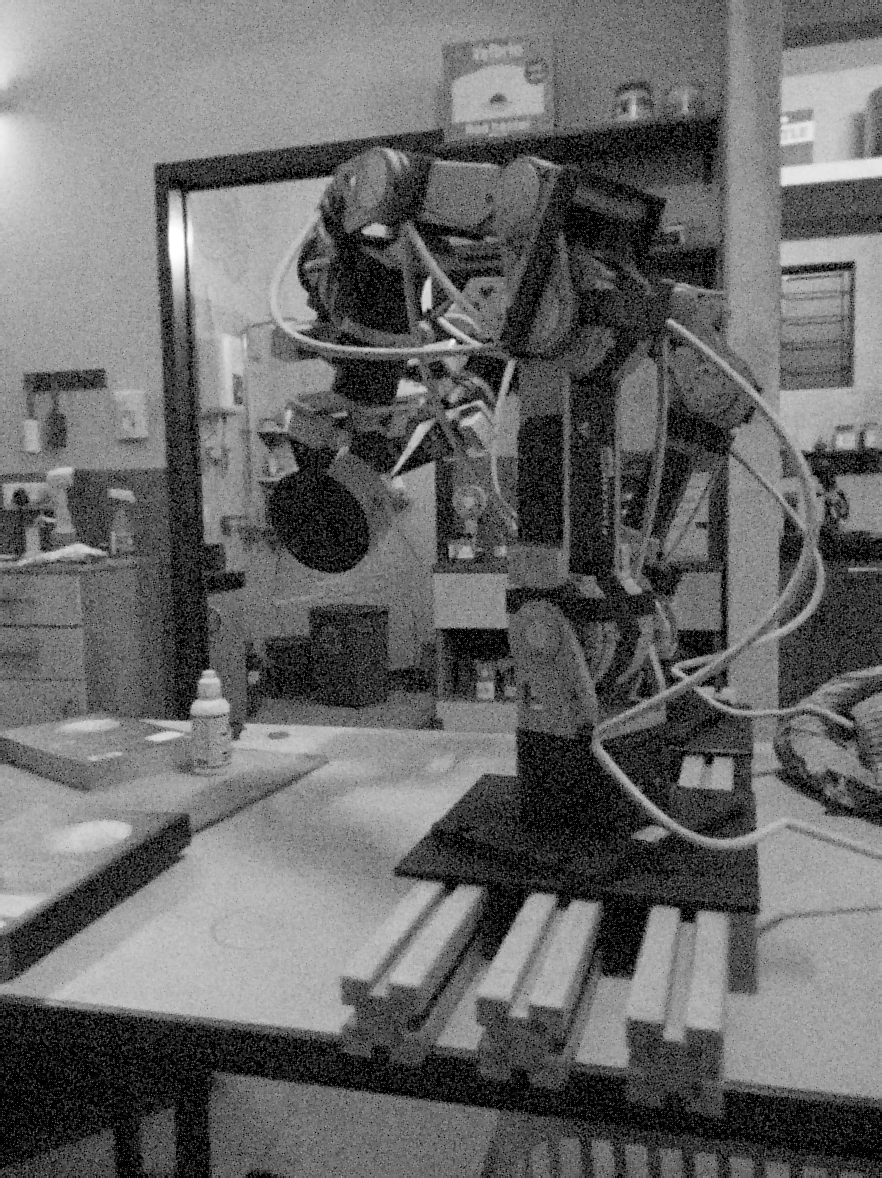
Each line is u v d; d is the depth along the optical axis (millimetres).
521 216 580
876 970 516
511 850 556
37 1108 1445
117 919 603
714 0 2549
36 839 670
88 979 526
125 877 631
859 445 4419
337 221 713
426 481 5449
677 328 584
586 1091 432
